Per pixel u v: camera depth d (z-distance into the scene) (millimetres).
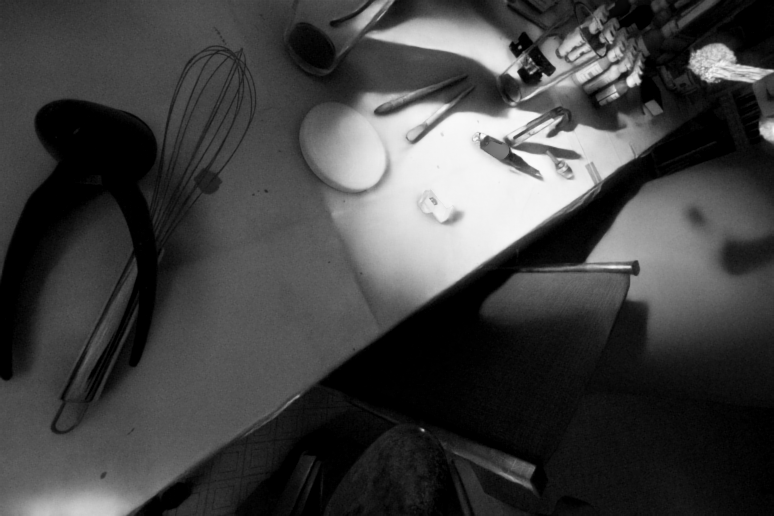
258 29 364
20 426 206
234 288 289
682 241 1197
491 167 544
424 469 101
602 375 1509
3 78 241
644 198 1401
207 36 330
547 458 320
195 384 257
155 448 235
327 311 331
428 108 492
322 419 1011
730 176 1189
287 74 371
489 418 369
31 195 218
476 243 478
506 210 539
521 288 581
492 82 611
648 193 1409
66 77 260
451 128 512
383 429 1112
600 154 812
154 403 241
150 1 308
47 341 220
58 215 237
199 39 325
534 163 624
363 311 353
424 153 463
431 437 112
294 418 968
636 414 2041
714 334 1139
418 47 514
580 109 810
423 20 538
